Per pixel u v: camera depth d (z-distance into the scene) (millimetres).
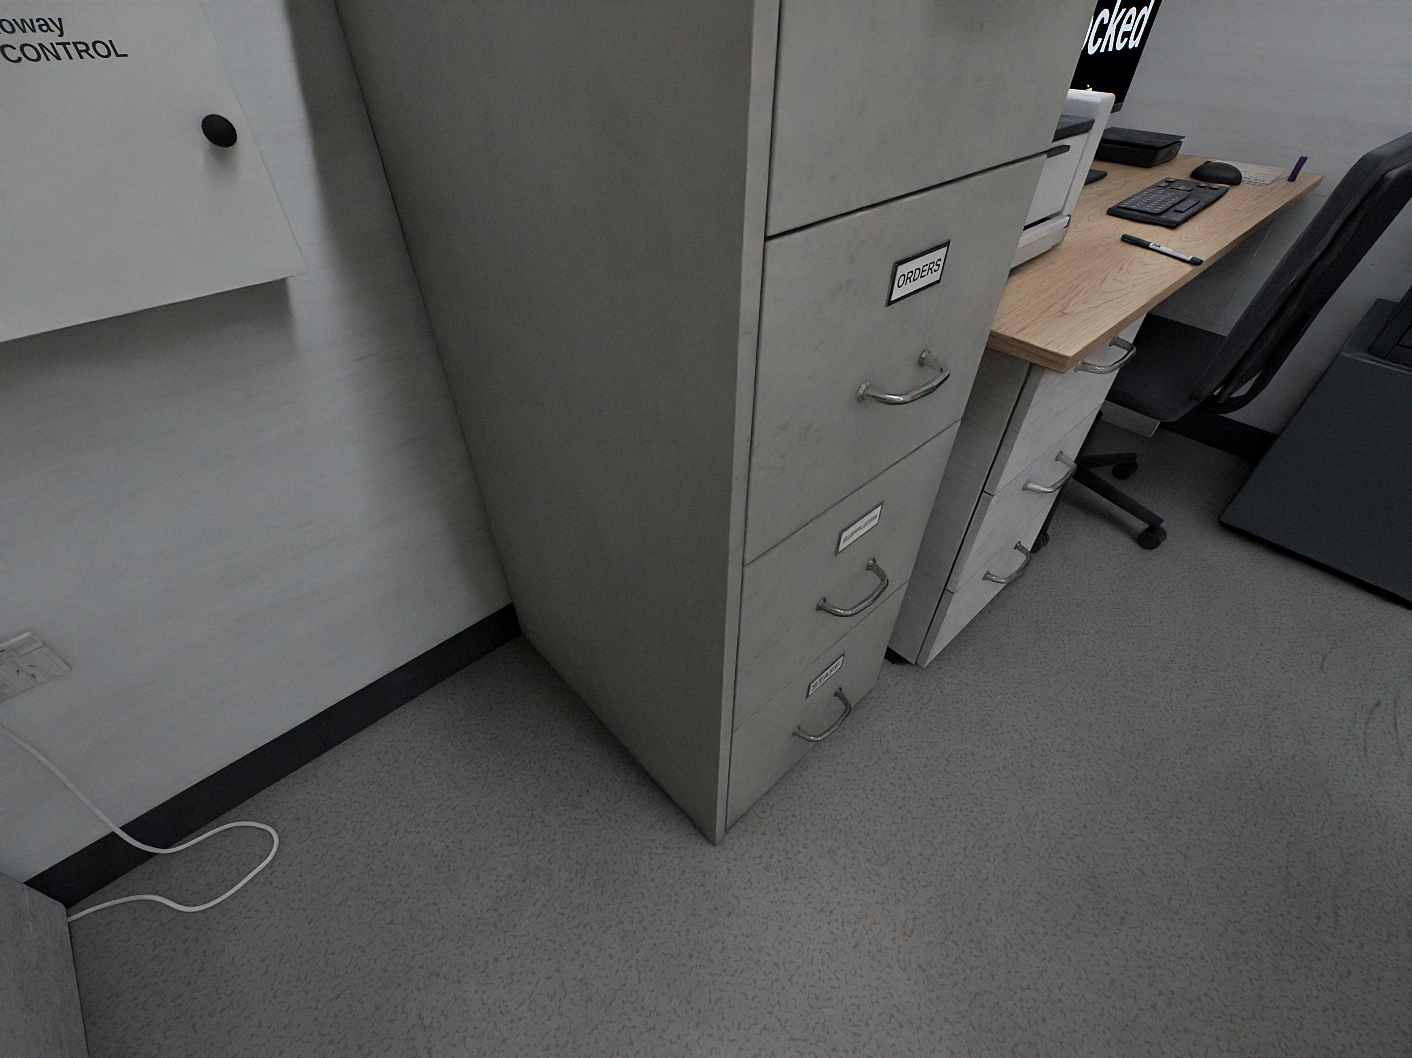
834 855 1037
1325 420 1384
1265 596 1474
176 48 545
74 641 803
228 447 813
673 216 439
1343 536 1454
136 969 915
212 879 1006
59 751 855
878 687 1281
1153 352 1384
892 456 743
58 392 676
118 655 846
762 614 712
